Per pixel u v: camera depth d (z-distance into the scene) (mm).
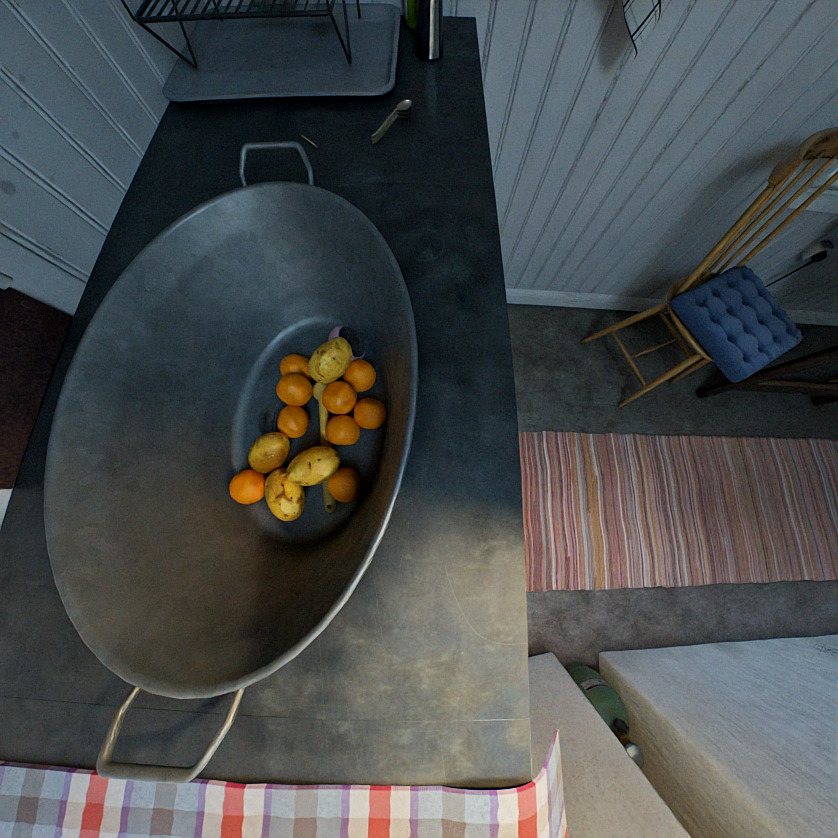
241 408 452
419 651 221
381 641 223
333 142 363
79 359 256
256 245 363
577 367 1272
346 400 390
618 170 718
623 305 1315
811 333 1357
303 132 368
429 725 208
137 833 182
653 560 1071
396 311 308
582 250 1009
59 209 272
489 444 263
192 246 319
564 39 482
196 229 313
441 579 235
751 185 725
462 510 249
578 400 1234
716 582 1052
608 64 512
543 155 692
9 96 227
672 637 1008
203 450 382
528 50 499
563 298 1289
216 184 342
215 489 381
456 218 330
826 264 986
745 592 1048
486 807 188
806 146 493
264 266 389
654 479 1149
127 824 183
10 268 239
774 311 795
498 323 294
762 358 746
